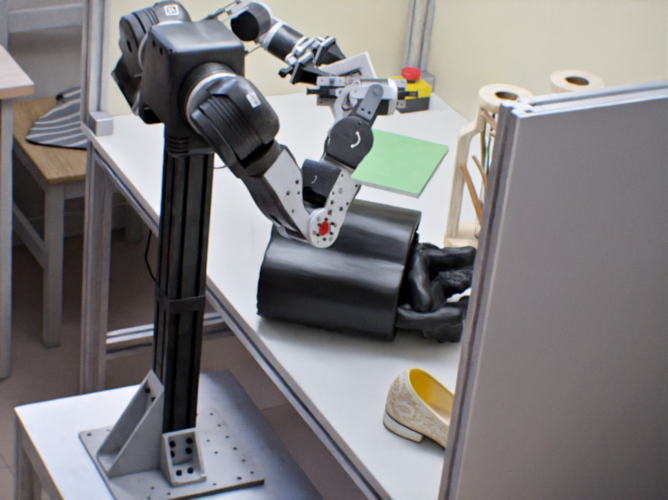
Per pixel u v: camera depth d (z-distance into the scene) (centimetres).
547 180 210.7
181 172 261.9
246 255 304.0
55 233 388.8
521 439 231.3
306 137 346.8
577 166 211.9
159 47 252.6
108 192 349.1
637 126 213.3
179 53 249.5
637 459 244.6
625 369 234.1
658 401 240.6
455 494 231.5
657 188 220.1
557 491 239.9
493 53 348.2
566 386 230.3
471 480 230.6
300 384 270.8
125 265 439.1
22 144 393.0
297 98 362.5
